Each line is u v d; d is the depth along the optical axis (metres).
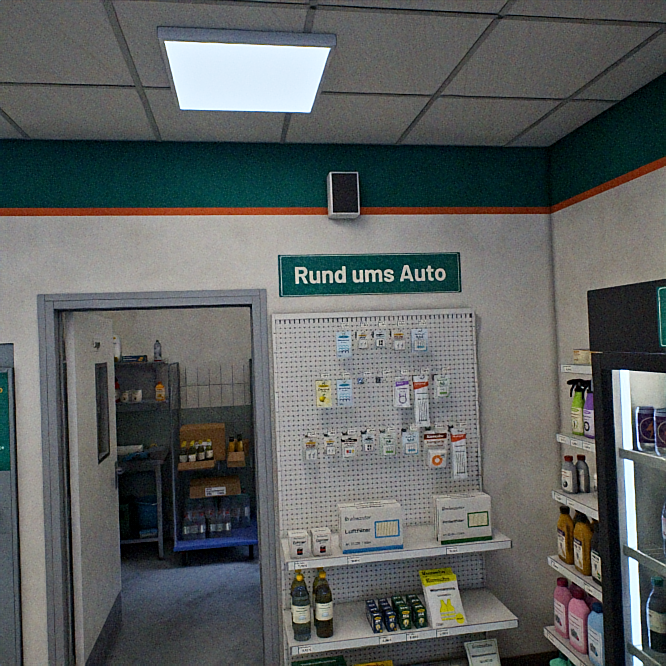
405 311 3.076
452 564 3.090
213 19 1.873
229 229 3.005
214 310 5.736
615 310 1.725
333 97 2.510
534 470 3.238
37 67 2.145
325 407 3.002
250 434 5.764
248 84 2.258
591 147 2.892
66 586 2.895
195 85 2.249
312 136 2.976
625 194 2.656
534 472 3.237
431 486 3.081
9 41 1.959
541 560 3.232
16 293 2.838
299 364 2.986
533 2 1.847
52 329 2.850
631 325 1.657
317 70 2.164
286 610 2.934
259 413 2.998
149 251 2.940
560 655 2.599
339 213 2.989
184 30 1.910
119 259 2.916
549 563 2.661
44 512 2.827
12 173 2.846
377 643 2.637
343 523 2.697
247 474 5.705
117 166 2.924
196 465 4.943
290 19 1.890
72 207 2.887
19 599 2.801
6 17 1.819
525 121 2.883
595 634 2.332
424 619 2.707
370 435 2.912
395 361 3.065
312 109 2.529
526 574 3.217
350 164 3.112
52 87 2.312
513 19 1.938
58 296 2.858
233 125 2.785
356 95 2.492
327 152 3.094
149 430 5.615
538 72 2.344
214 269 2.988
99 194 2.908
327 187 3.072
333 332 3.017
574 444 2.551
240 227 3.014
